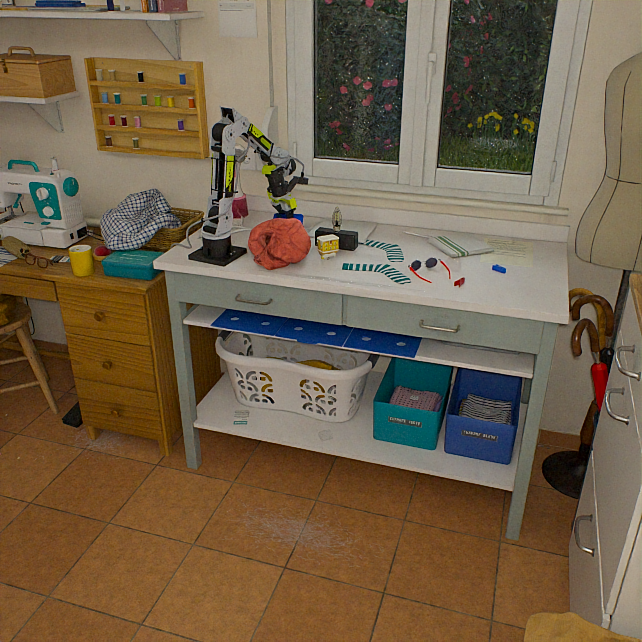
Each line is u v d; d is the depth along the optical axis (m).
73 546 2.247
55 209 2.569
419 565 2.179
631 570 1.373
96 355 2.522
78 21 2.559
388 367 2.540
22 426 2.847
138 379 2.511
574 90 2.147
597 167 2.227
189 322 2.301
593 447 1.942
